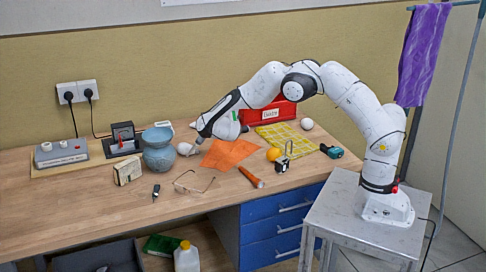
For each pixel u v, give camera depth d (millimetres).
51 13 1753
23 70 1812
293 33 2262
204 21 2033
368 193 1487
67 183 1713
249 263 1956
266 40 2216
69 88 1875
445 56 2684
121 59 1958
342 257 2561
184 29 2012
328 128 2690
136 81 2036
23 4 1698
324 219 1507
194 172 1795
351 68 2536
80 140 1889
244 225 1827
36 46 1788
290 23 2227
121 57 1954
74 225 1500
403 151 3100
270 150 1848
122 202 1616
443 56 2700
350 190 1658
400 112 1418
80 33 1834
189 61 2098
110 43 1905
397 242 1414
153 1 1895
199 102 2228
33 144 1978
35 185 1698
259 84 1470
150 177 1759
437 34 1939
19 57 1782
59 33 1801
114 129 1926
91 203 1607
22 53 1779
